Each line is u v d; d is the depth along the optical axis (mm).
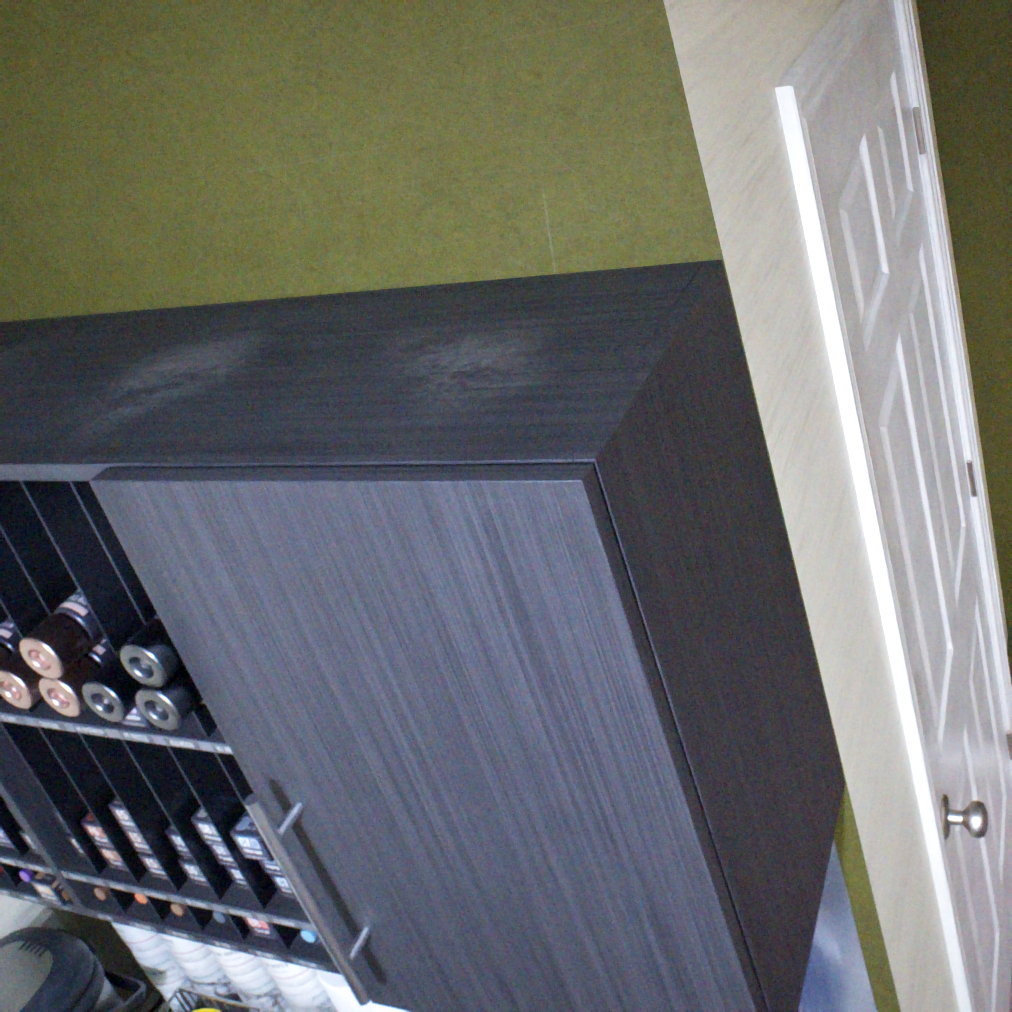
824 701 1049
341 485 675
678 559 735
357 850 856
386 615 716
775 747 894
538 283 920
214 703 825
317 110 935
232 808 981
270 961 1398
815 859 972
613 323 808
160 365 937
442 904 854
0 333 1138
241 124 966
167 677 805
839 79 1387
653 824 729
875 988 1233
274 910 998
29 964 1355
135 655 800
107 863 1082
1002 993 2106
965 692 1957
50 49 995
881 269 1583
